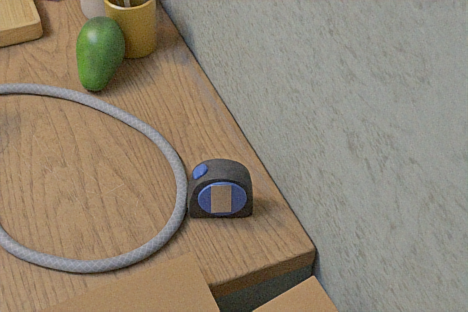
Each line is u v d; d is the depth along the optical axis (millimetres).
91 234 833
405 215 620
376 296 720
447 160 538
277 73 791
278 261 812
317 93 712
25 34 1059
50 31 1088
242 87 909
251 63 856
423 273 620
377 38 580
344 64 644
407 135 580
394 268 667
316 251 835
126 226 842
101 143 932
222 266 805
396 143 599
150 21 1015
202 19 979
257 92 865
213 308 748
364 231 703
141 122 939
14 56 1048
